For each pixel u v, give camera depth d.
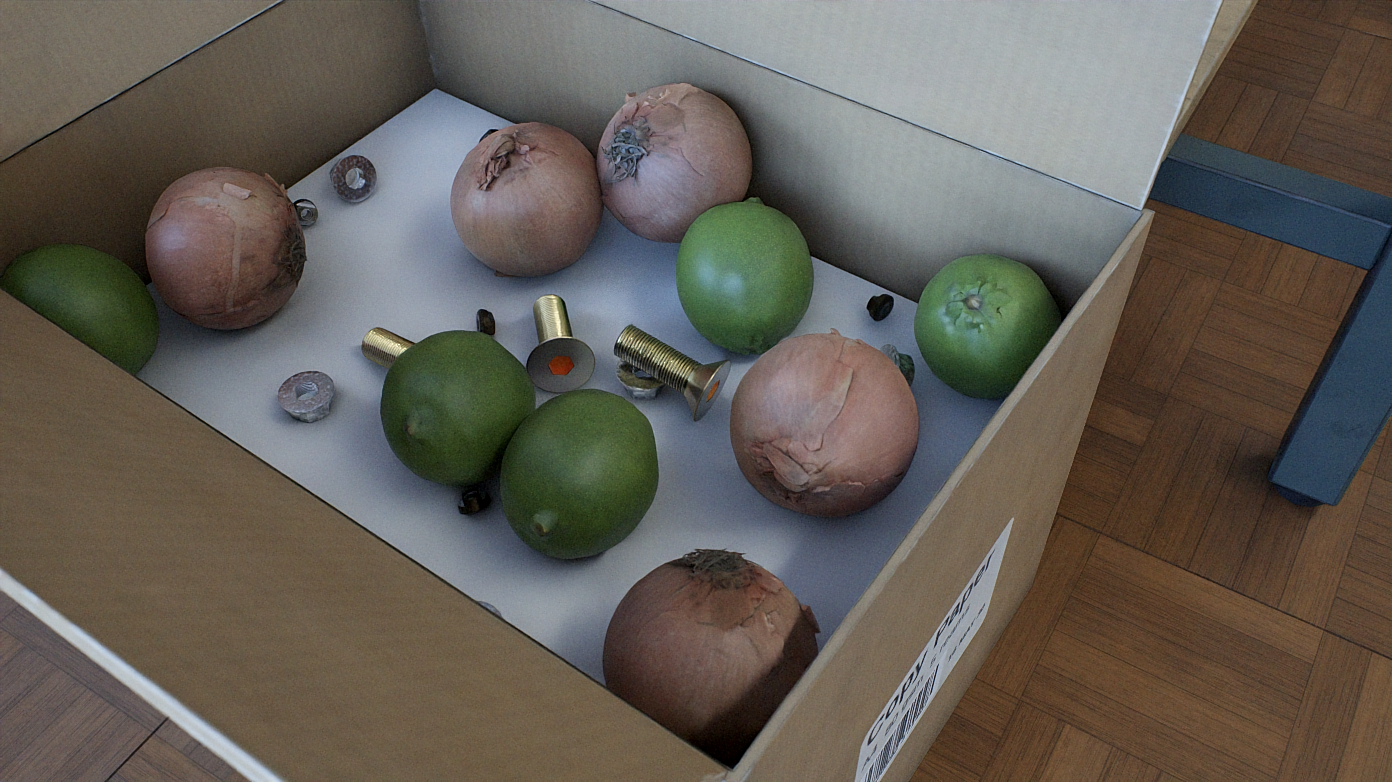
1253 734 0.642
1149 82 0.485
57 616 0.254
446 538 0.518
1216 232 0.907
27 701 0.665
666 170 0.570
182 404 0.571
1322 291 0.863
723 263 0.549
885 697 0.471
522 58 0.681
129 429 0.390
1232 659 0.671
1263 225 0.640
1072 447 0.600
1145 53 0.481
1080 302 0.472
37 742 0.649
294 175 0.682
